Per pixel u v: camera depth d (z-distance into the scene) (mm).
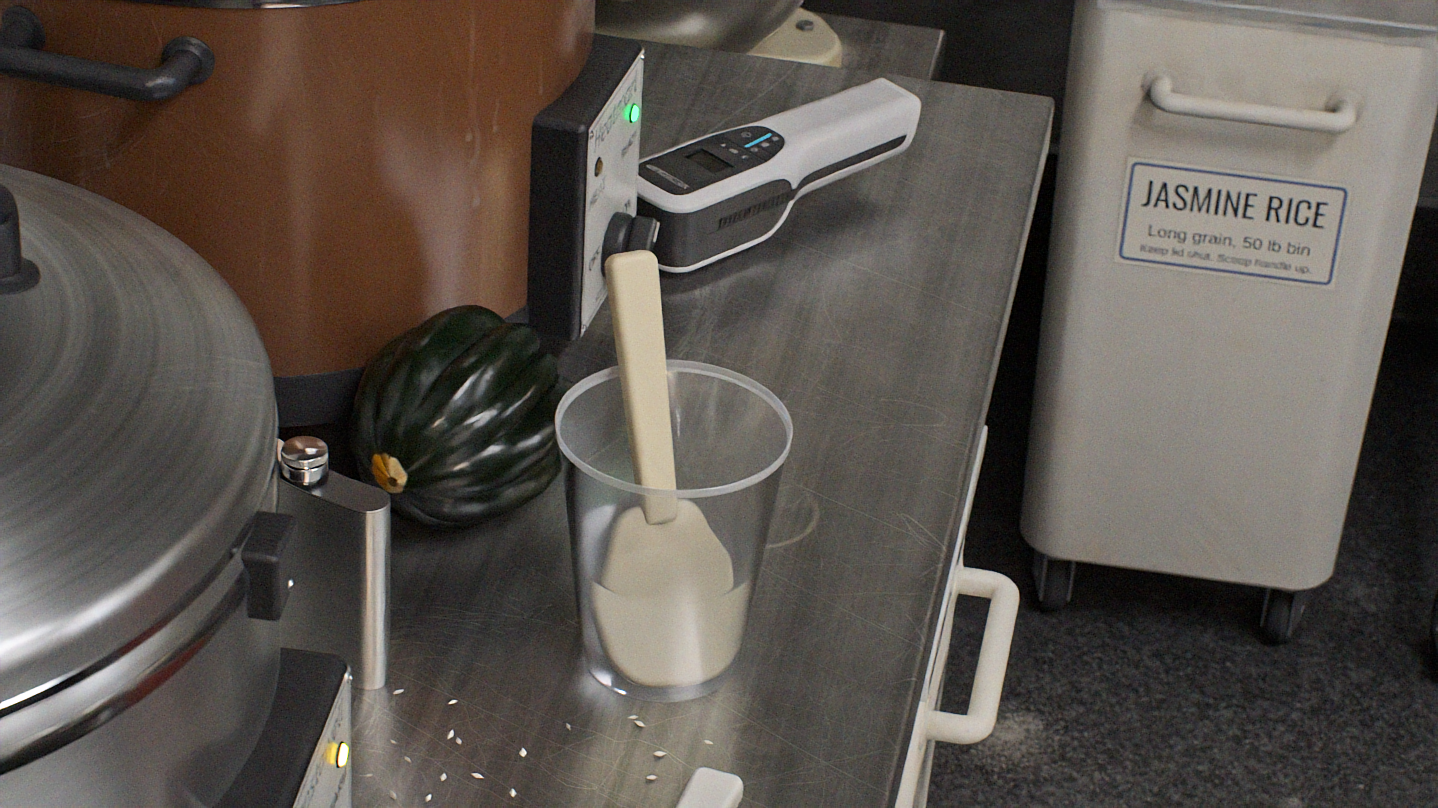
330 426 1770
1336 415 2948
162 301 1267
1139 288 2906
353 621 1554
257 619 1243
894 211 2014
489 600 1643
